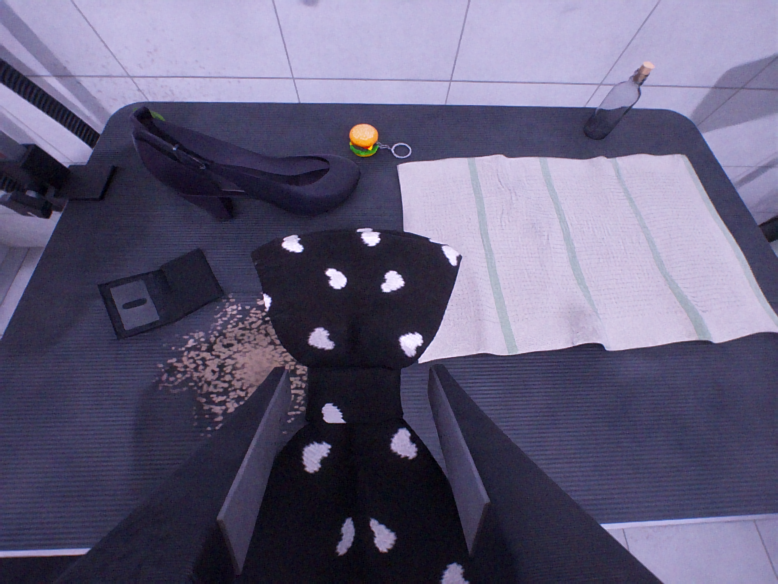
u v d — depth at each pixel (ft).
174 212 1.219
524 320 1.069
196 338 1.019
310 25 1.442
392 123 1.470
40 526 0.801
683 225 1.268
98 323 1.027
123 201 1.232
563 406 0.973
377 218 1.242
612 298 1.118
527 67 1.657
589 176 1.353
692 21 1.462
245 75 1.656
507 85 1.752
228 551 0.175
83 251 1.134
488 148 1.425
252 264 1.137
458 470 0.224
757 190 2.748
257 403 0.249
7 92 1.698
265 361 0.995
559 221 1.252
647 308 1.107
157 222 1.197
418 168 1.321
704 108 1.925
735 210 1.329
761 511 0.873
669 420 0.966
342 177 1.170
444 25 1.458
